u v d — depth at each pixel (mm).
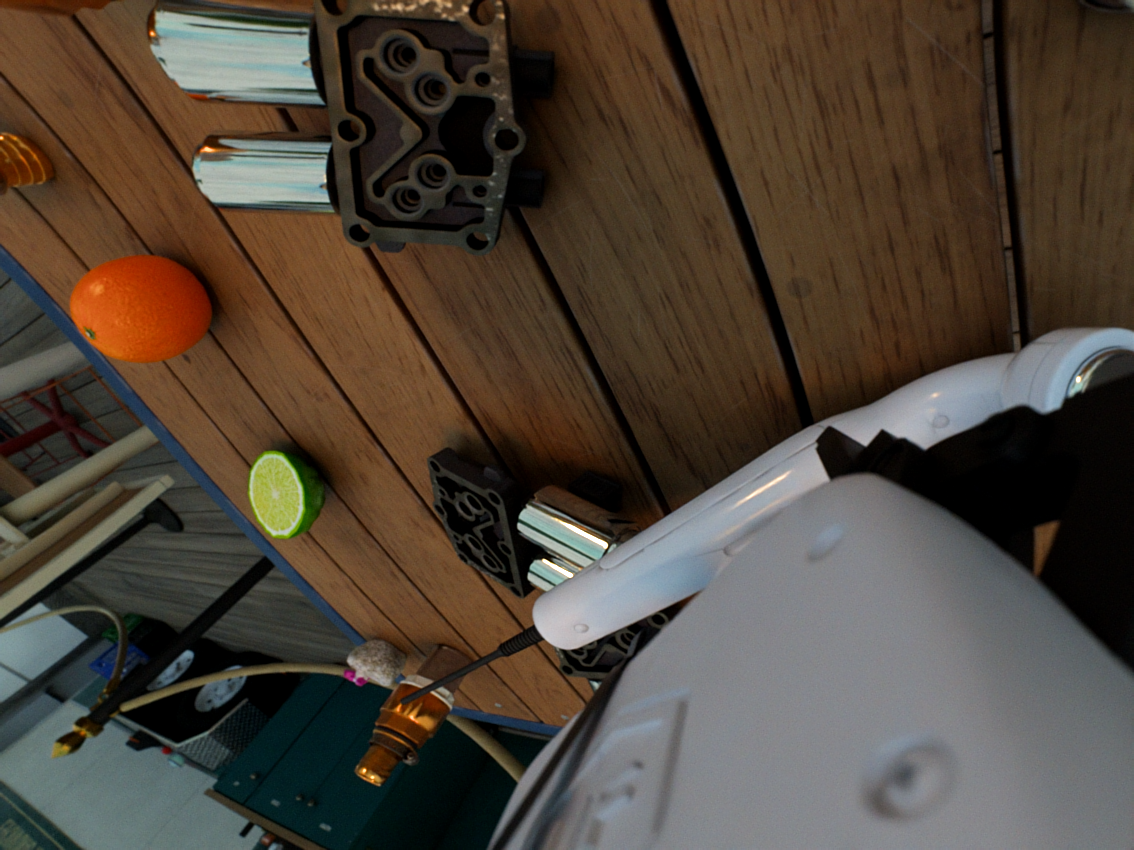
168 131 229
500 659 448
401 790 2141
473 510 266
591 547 227
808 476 178
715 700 56
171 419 398
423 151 169
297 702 2735
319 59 152
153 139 235
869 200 158
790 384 209
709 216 178
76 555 1050
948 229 155
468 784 2446
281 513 344
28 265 339
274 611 2868
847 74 139
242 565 2601
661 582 198
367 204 182
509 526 253
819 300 183
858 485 70
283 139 170
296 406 326
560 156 182
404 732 402
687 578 197
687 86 161
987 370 159
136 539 3064
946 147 142
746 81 149
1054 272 151
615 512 243
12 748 4001
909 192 152
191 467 434
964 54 128
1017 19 121
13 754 3926
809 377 202
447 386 271
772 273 183
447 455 265
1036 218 144
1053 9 119
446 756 2368
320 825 2035
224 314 296
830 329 188
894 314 177
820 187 161
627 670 96
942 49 129
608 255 200
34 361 854
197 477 441
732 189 183
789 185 163
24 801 3400
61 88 235
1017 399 142
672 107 160
